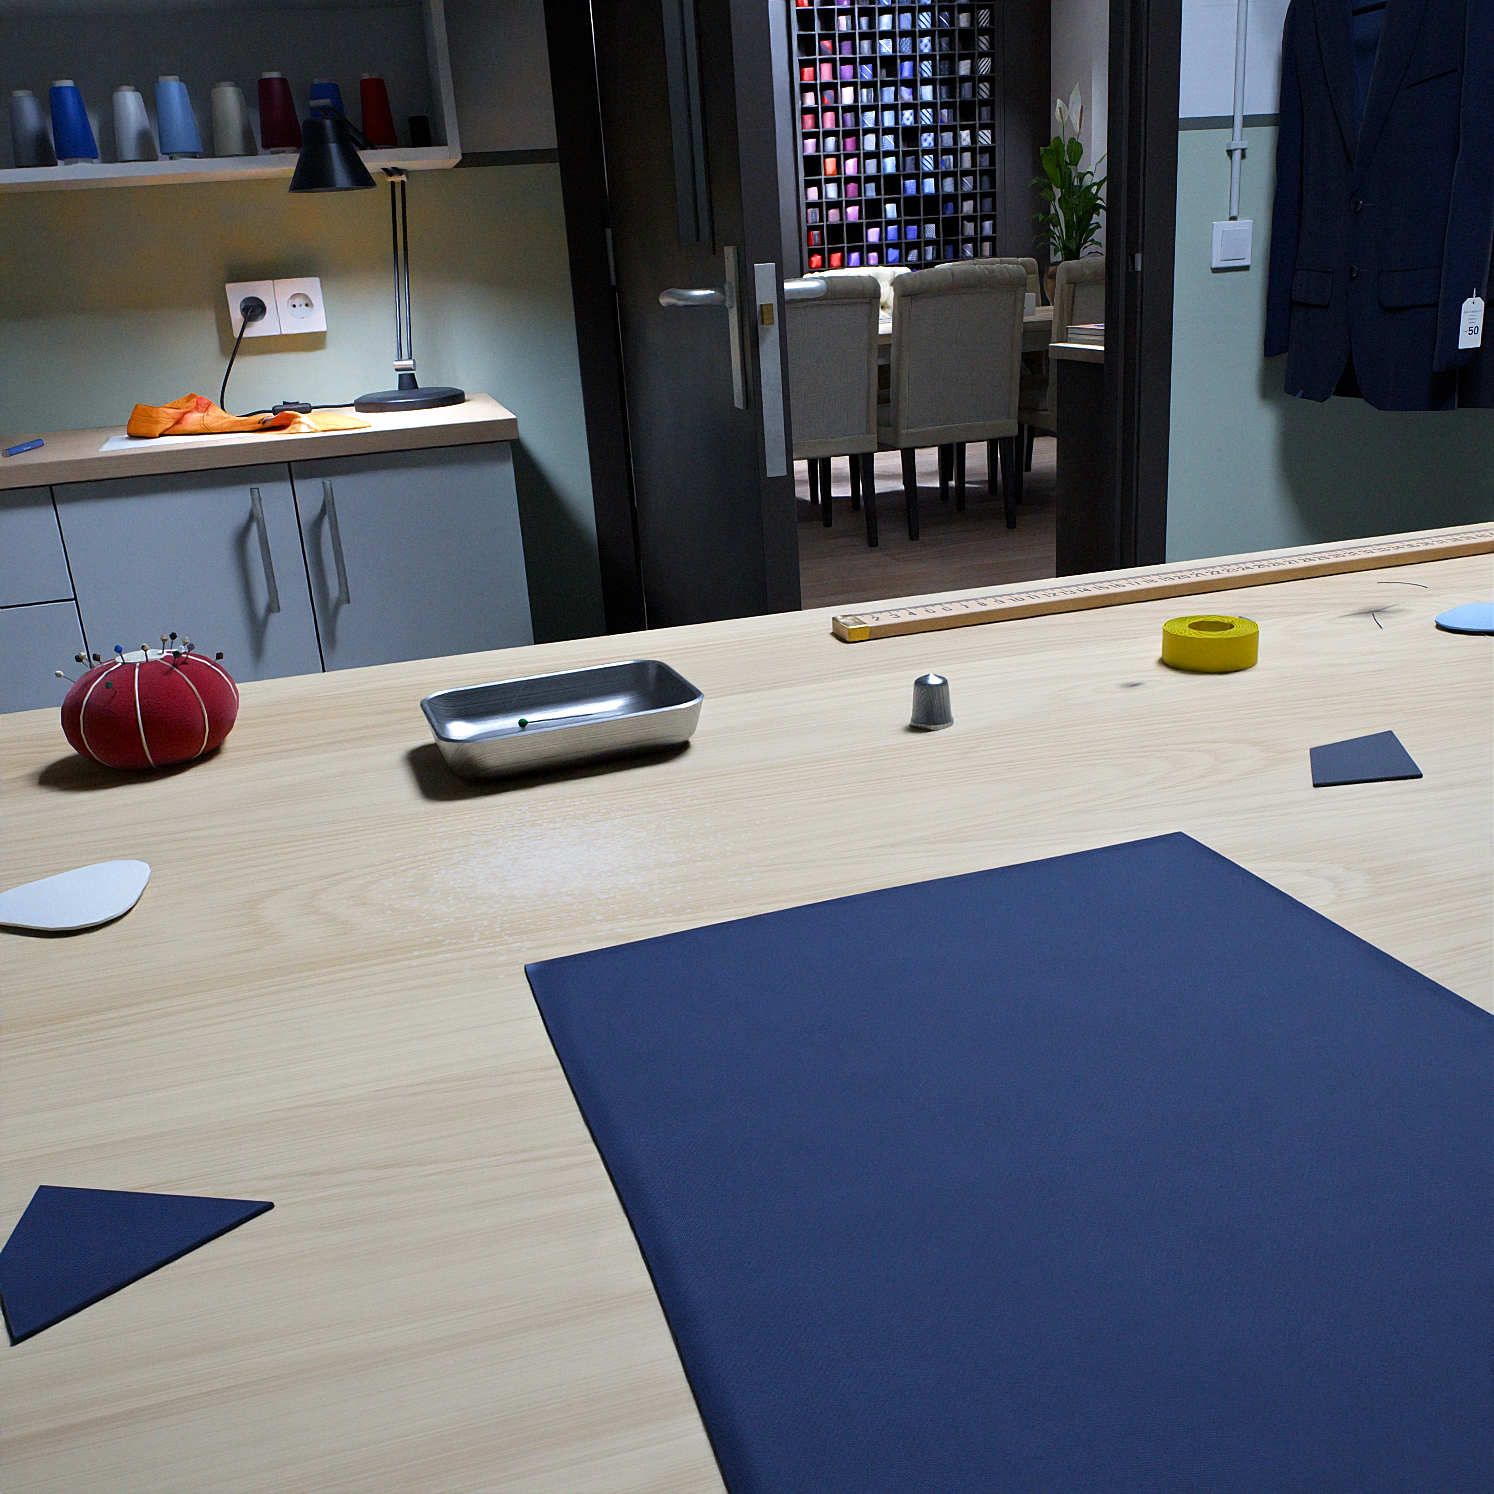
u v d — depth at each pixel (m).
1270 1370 0.250
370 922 0.451
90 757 0.602
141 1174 0.329
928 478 6.919
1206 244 2.639
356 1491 0.239
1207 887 0.432
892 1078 0.346
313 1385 0.263
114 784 0.594
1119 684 0.634
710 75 1.514
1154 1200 0.296
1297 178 2.550
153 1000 0.410
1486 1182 0.294
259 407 2.299
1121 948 0.400
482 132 2.262
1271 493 2.836
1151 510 2.764
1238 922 0.409
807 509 6.318
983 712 0.609
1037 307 6.521
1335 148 2.407
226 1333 0.277
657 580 2.379
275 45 2.140
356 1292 0.286
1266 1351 0.254
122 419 2.252
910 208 7.628
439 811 0.540
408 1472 0.242
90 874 0.489
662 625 2.393
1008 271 5.230
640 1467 0.240
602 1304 0.278
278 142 2.033
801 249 7.416
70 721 0.595
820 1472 0.235
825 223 7.390
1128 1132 0.319
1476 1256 0.274
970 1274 0.278
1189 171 2.587
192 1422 0.256
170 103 1.988
